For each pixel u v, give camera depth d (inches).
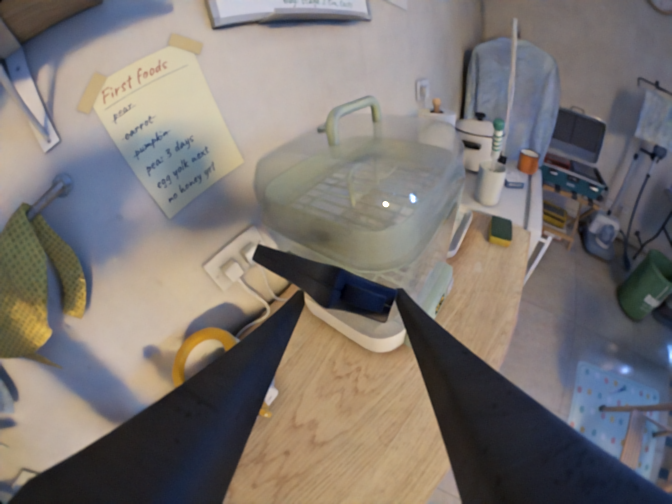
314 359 15.57
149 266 10.78
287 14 9.18
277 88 12.87
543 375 33.67
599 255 46.55
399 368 14.10
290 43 11.77
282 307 3.59
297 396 13.78
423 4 19.87
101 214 7.76
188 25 6.90
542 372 34.18
